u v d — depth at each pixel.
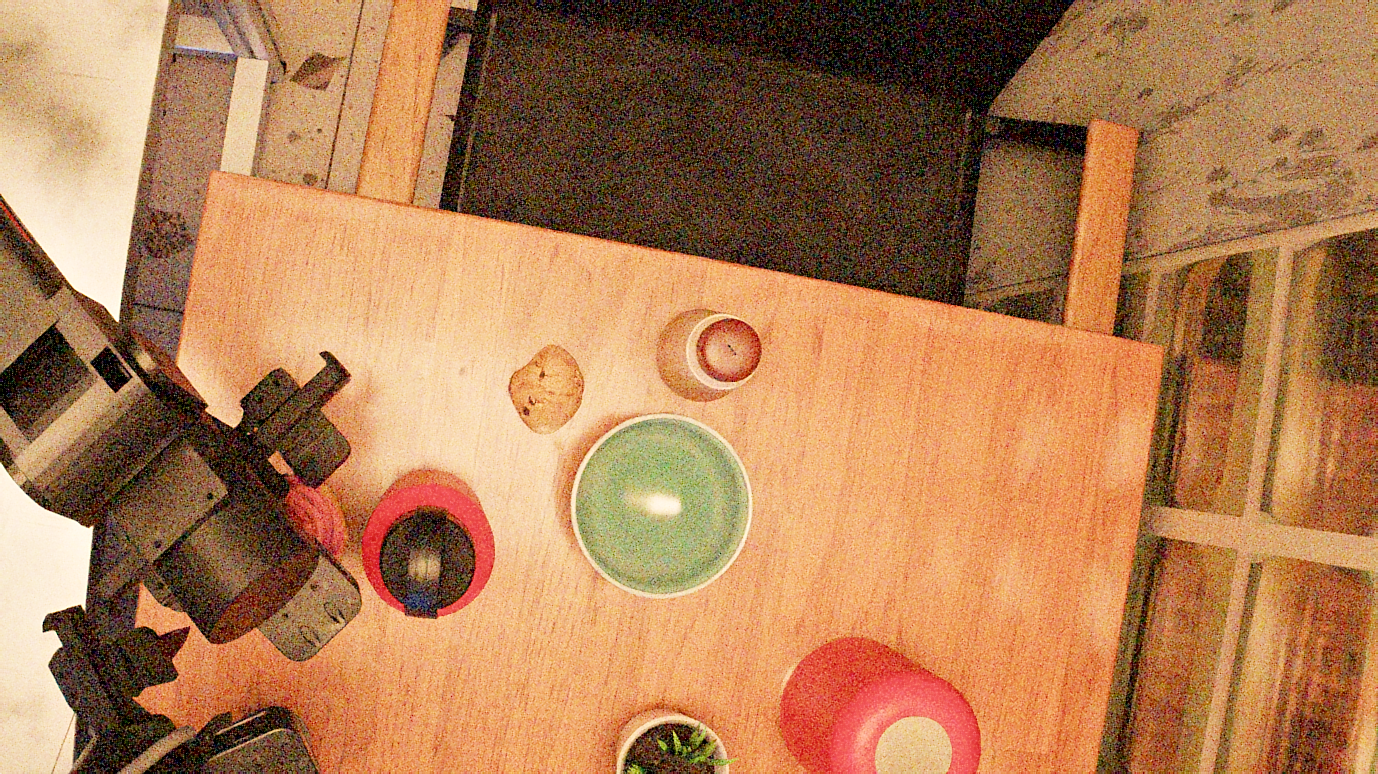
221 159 1.607
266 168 1.750
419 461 1.032
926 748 0.918
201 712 1.004
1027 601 1.092
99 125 1.033
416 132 1.130
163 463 0.638
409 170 1.128
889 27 1.335
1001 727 1.086
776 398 1.069
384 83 1.127
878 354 1.081
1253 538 0.968
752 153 1.401
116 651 0.698
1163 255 1.175
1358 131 0.907
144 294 1.724
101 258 1.031
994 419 1.092
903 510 1.080
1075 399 1.102
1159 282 1.175
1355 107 0.914
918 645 1.079
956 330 1.090
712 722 1.056
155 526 0.631
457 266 1.039
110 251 1.032
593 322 1.052
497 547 1.038
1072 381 1.102
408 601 0.755
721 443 0.995
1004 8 1.274
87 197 1.030
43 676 1.015
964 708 0.928
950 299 1.408
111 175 1.033
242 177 1.020
